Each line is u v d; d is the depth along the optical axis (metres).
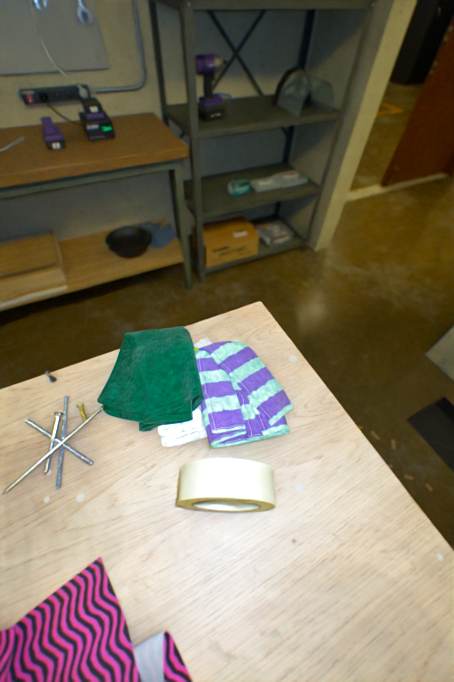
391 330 1.834
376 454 0.432
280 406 0.435
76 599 0.325
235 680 0.292
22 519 0.370
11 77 1.295
